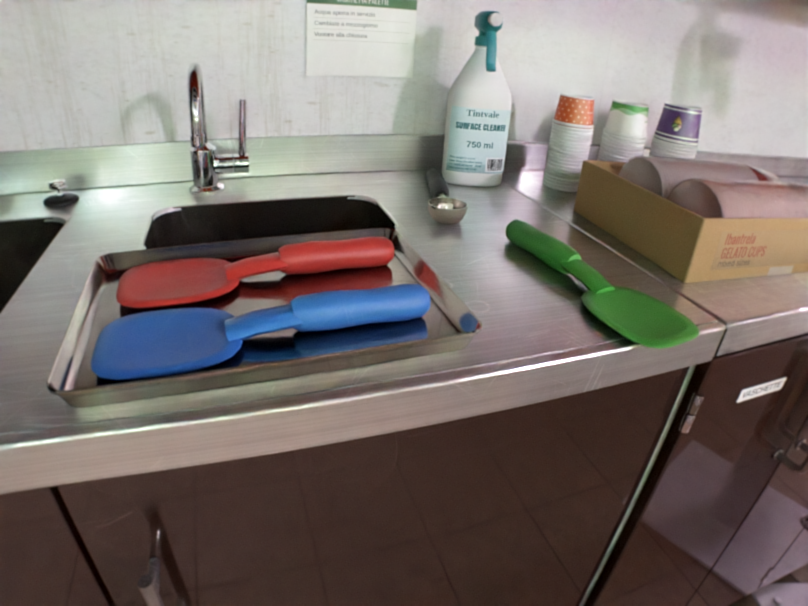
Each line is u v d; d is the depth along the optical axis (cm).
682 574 77.0
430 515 45.5
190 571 38.9
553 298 47.2
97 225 56.2
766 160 112.2
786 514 83.3
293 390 33.1
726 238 51.2
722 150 108.6
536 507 51.2
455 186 78.1
